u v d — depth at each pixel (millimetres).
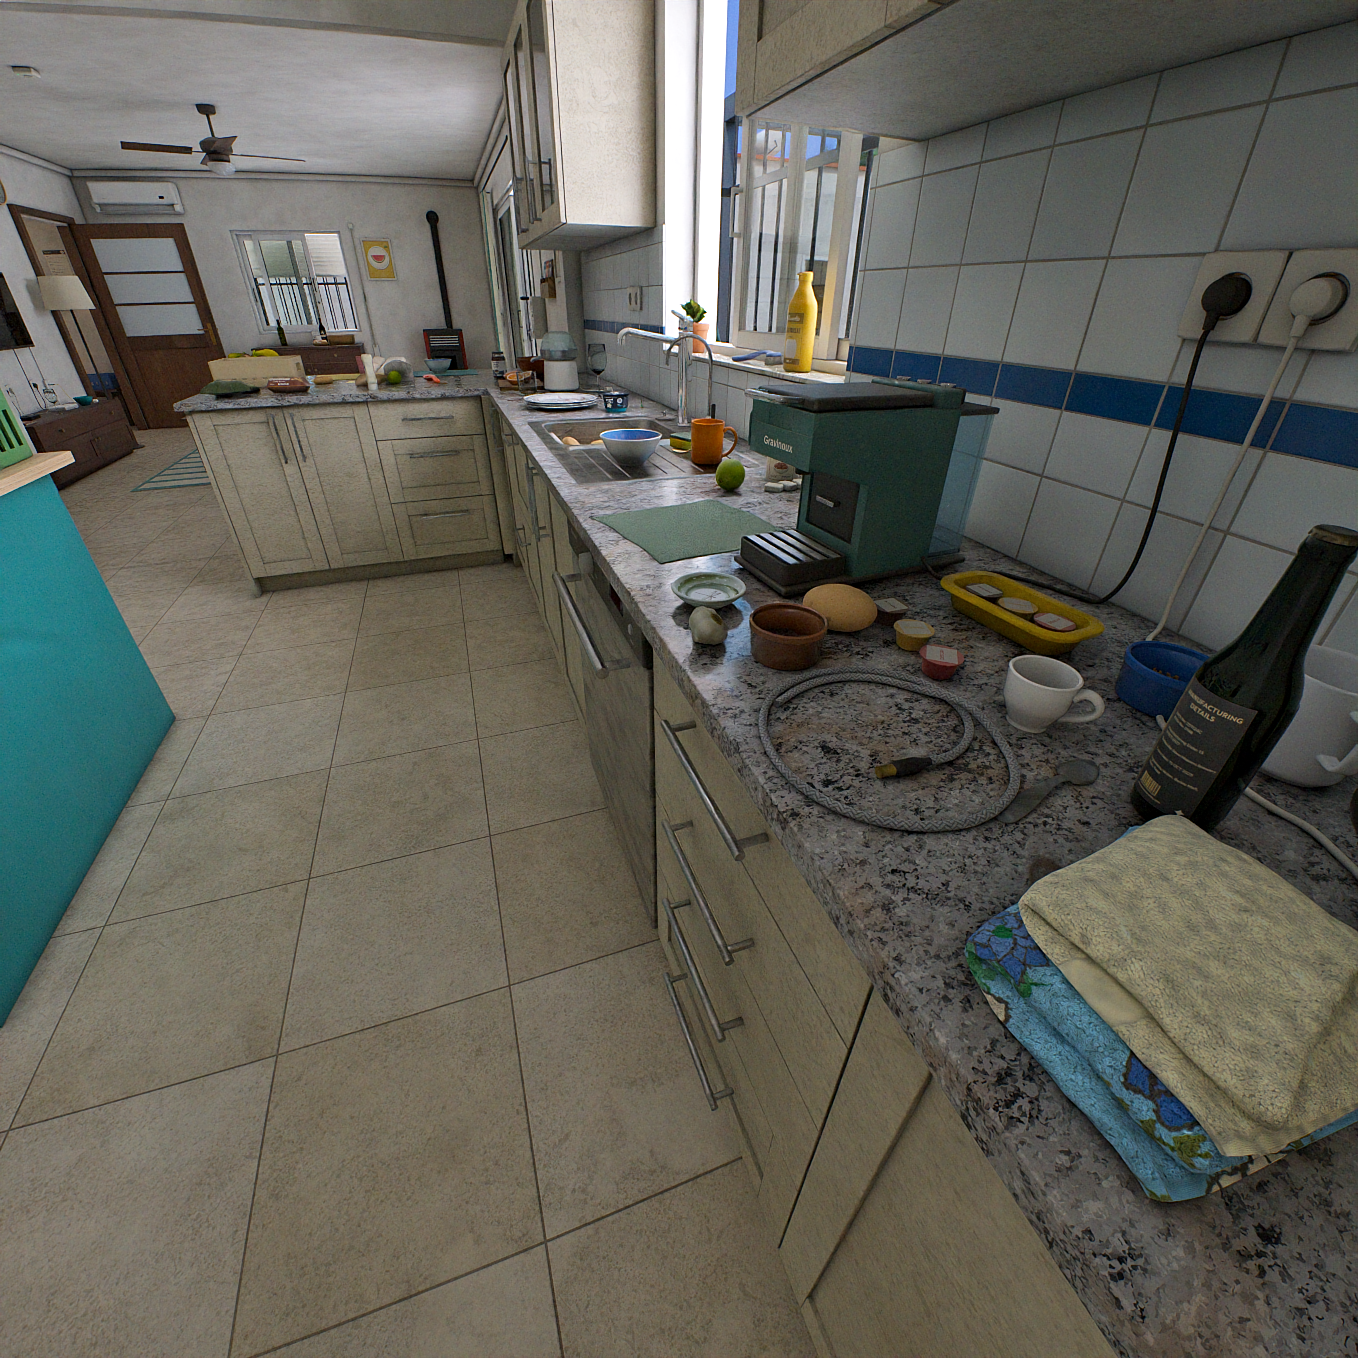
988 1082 297
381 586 3010
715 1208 939
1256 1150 238
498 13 2521
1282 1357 209
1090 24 527
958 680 623
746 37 779
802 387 748
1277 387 583
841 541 818
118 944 1308
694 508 1130
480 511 3057
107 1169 952
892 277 1059
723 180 4648
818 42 651
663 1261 882
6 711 1309
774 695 583
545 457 1497
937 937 368
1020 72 648
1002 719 565
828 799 460
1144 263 675
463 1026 1180
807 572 786
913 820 452
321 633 2579
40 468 1469
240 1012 1190
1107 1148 271
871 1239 539
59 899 1362
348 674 2297
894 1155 473
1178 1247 239
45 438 4422
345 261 7162
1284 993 276
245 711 2081
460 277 7620
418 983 1255
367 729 2003
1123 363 720
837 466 709
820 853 424
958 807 464
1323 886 398
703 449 1426
